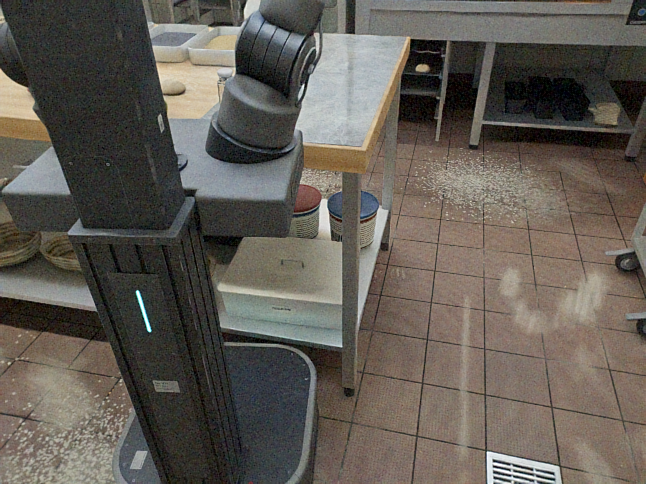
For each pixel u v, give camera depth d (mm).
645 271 1956
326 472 1490
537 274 2173
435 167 2940
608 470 1486
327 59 1644
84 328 1971
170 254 783
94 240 774
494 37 2710
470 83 3920
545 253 2286
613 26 2564
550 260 2246
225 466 1117
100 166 719
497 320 1962
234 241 1978
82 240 776
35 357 1862
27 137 1336
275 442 1290
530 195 2677
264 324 1659
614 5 2487
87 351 1878
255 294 1592
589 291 2086
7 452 1568
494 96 3299
